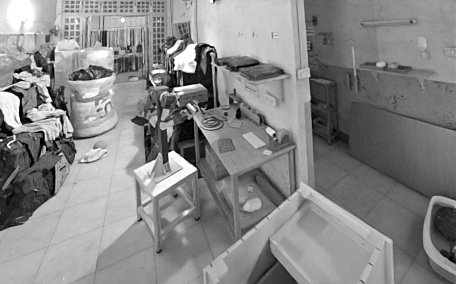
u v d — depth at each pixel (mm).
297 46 1637
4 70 2433
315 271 662
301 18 1701
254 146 1536
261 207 1472
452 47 1674
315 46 3159
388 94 2156
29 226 1443
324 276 642
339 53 2764
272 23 1879
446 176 1538
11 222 1441
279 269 766
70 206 1675
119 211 1653
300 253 732
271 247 760
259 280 709
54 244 1318
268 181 1811
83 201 1742
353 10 2592
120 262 1228
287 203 878
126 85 5948
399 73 1893
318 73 3086
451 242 1123
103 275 1141
